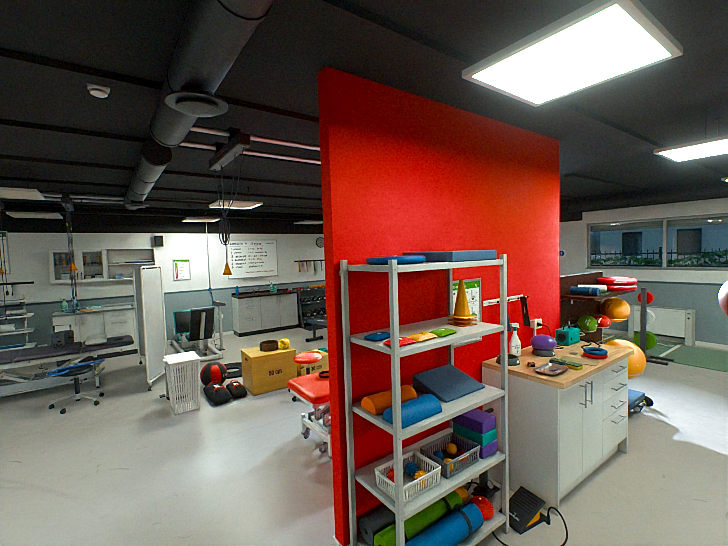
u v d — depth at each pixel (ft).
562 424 7.838
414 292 7.808
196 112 5.397
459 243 8.634
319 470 9.781
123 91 7.105
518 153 9.991
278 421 12.744
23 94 7.097
